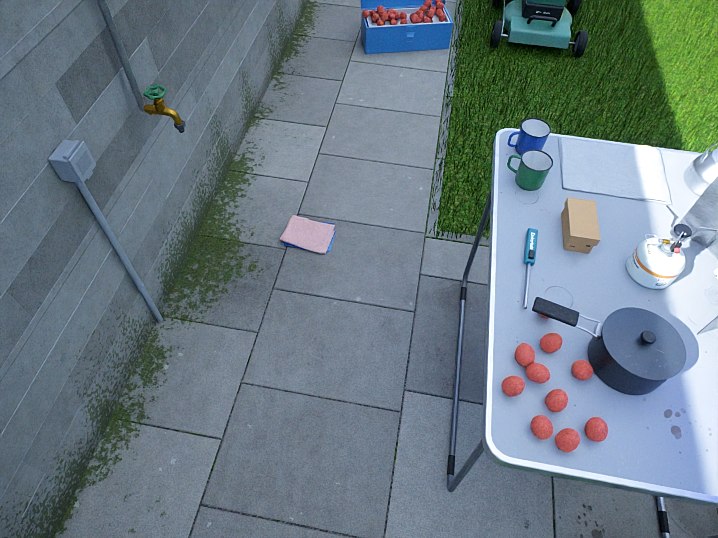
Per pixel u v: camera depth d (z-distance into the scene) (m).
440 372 1.820
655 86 2.855
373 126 2.604
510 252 1.270
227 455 1.638
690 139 2.546
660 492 0.948
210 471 1.611
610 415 1.030
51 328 1.338
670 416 1.032
